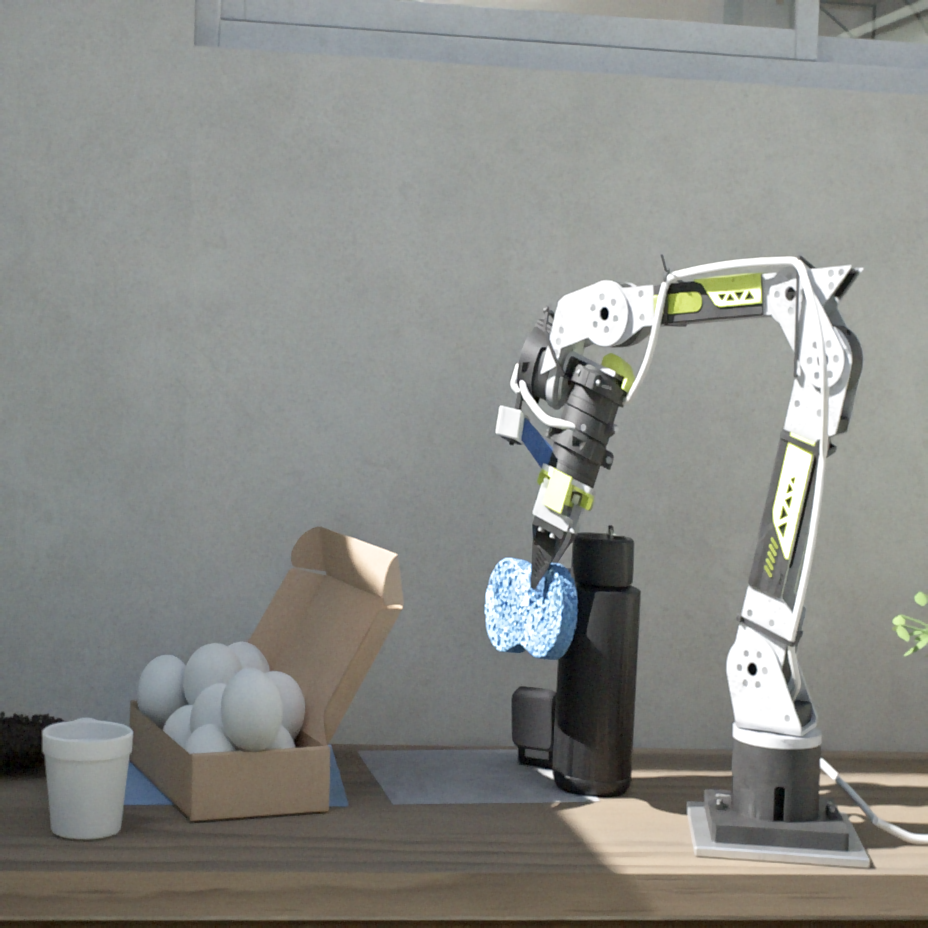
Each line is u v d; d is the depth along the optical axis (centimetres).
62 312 222.0
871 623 238.6
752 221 233.8
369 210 226.7
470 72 227.7
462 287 228.8
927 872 185.4
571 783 208.5
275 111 224.5
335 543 217.2
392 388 228.1
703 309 193.5
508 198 229.1
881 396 237.3
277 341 225.8
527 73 228.7
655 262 232.2
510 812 200.4
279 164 224.9
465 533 230.3
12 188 220.4
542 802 204.9
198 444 225.0
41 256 221.3
